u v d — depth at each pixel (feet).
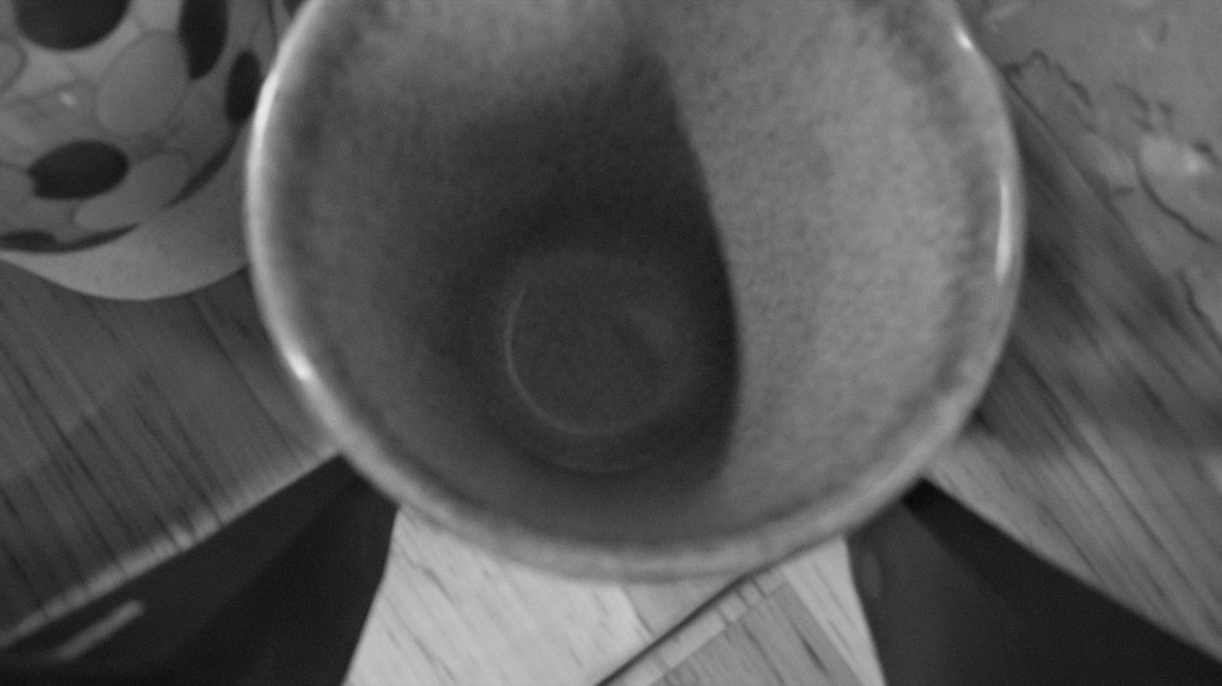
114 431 0.603
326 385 0.267
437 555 0.606
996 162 0.299
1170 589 0.560
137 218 0.479
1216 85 0.389
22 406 0.600
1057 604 0.267
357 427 0.265
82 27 0.346
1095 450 0.542
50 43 0.338
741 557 0.266
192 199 0.506
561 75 0.437
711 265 0.593
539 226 0.599
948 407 0.281
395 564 0.603
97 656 0.234
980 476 0.647
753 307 0.551
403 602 0.599
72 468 0.596
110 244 0.500
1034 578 0.281
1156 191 0.456
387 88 0.348
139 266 0.544
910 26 0.317
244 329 0.622
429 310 0.489
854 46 0.350
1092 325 0.474
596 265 0.625
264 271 0.270
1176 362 0.465
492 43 0.387
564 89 0.451
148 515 0.595
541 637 0.603
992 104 0.300
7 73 0.333
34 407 0.601
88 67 0.365
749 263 0.541
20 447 0.595
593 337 0.616
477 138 0.451
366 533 0.362
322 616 0.327
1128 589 0.608
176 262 0.560
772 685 0.610
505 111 0.446
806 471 0.334
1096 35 0.430
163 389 0.610
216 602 0.261
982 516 0.323
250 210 0.274
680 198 0.556
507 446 0.531
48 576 0.583
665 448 0.589
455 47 0.371
